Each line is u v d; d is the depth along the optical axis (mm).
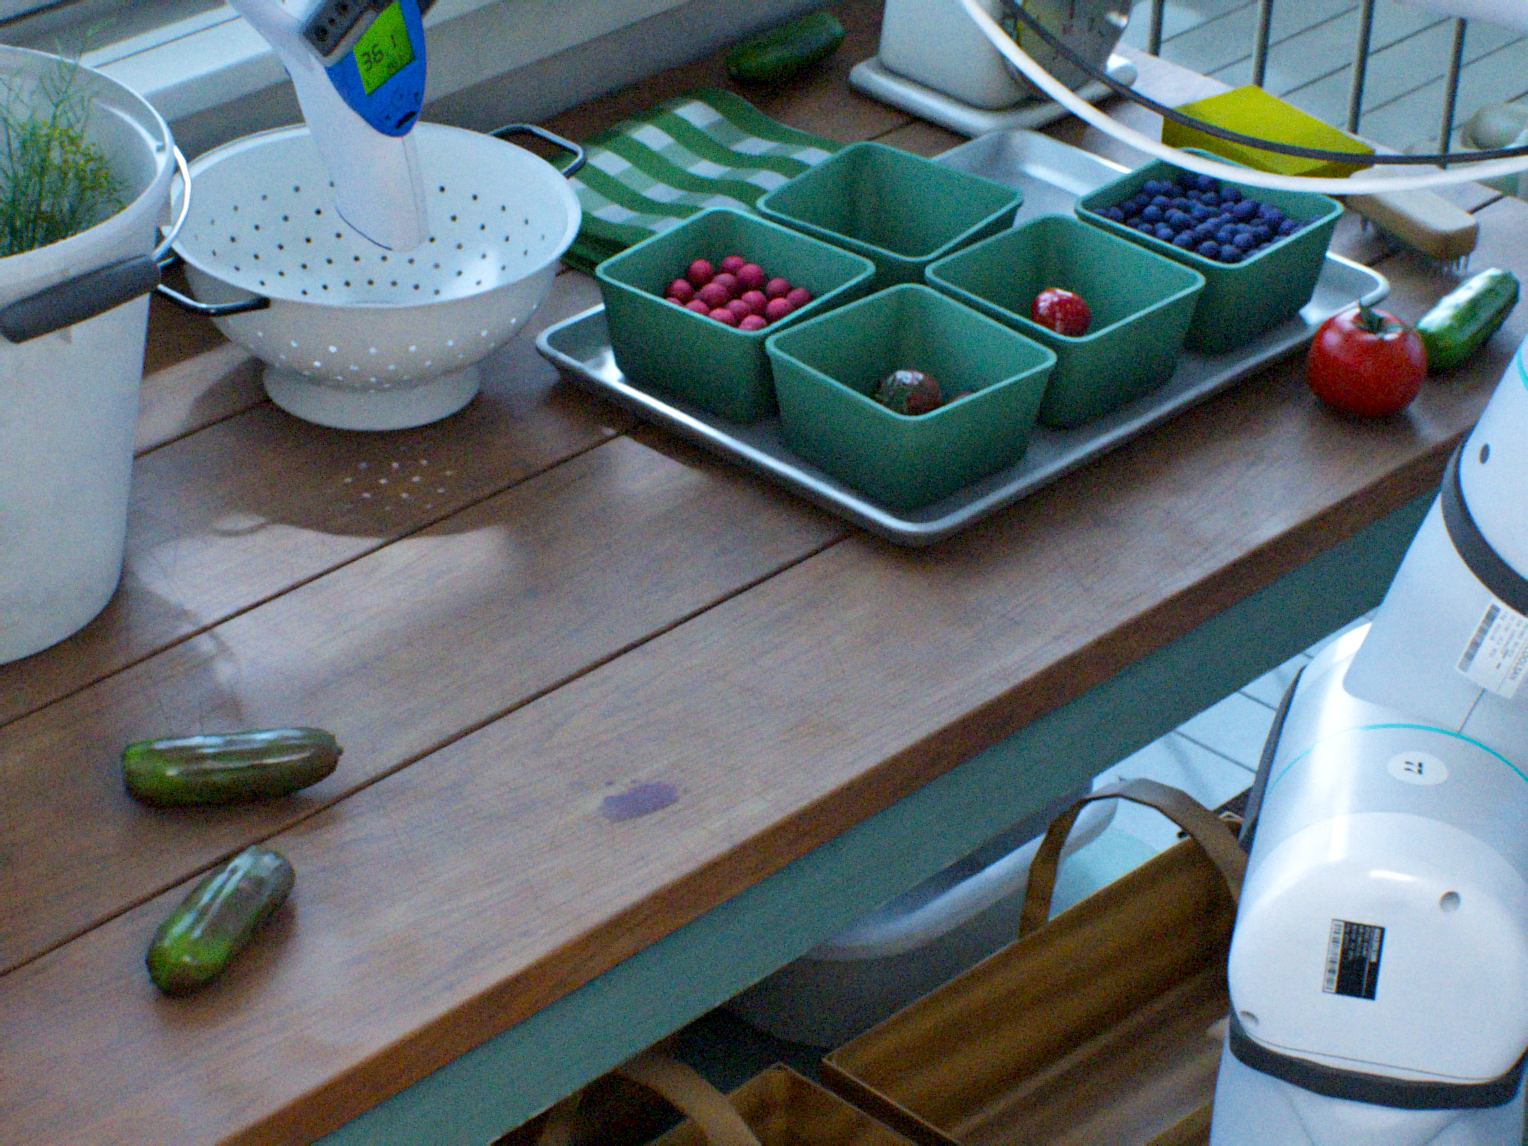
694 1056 2814
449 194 2426
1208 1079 2811
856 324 2338
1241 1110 1701
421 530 2244
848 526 2265
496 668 2130
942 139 2683
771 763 2067
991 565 2236
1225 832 2610
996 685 2136
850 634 2172
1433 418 2394
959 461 2274
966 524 2258
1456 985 1609
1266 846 1655
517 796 2033
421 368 2280
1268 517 2291
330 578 2198
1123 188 2486
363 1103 1864
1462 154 1551
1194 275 2382
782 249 2413
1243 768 3539
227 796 2005
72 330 2007
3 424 2024
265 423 2335
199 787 1998
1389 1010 1621
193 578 2192
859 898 2154
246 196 2400
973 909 2776
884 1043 2667
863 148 2512
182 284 2472
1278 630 2371
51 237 2195
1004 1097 2780
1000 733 2141
